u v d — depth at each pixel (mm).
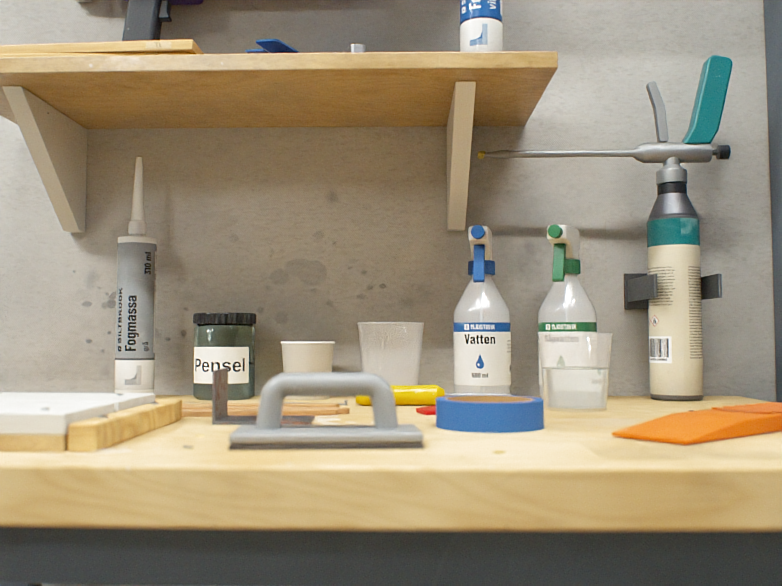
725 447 563
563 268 968
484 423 654
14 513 486
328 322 1090
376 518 481
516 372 1080
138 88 930
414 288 1090
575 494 479
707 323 1078
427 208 1096
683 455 526
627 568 520
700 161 1011
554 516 479
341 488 483
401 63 865
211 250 1100
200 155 1108
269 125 1095
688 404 928
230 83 913
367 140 1104
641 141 1095
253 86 924
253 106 1005
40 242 1106
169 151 1110
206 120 1069
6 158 1115
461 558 523
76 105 997
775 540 518
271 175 1104
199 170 1107
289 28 1116
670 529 477
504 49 1107
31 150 984
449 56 864
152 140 1111
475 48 896
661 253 987
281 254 1097
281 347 1089
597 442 593
